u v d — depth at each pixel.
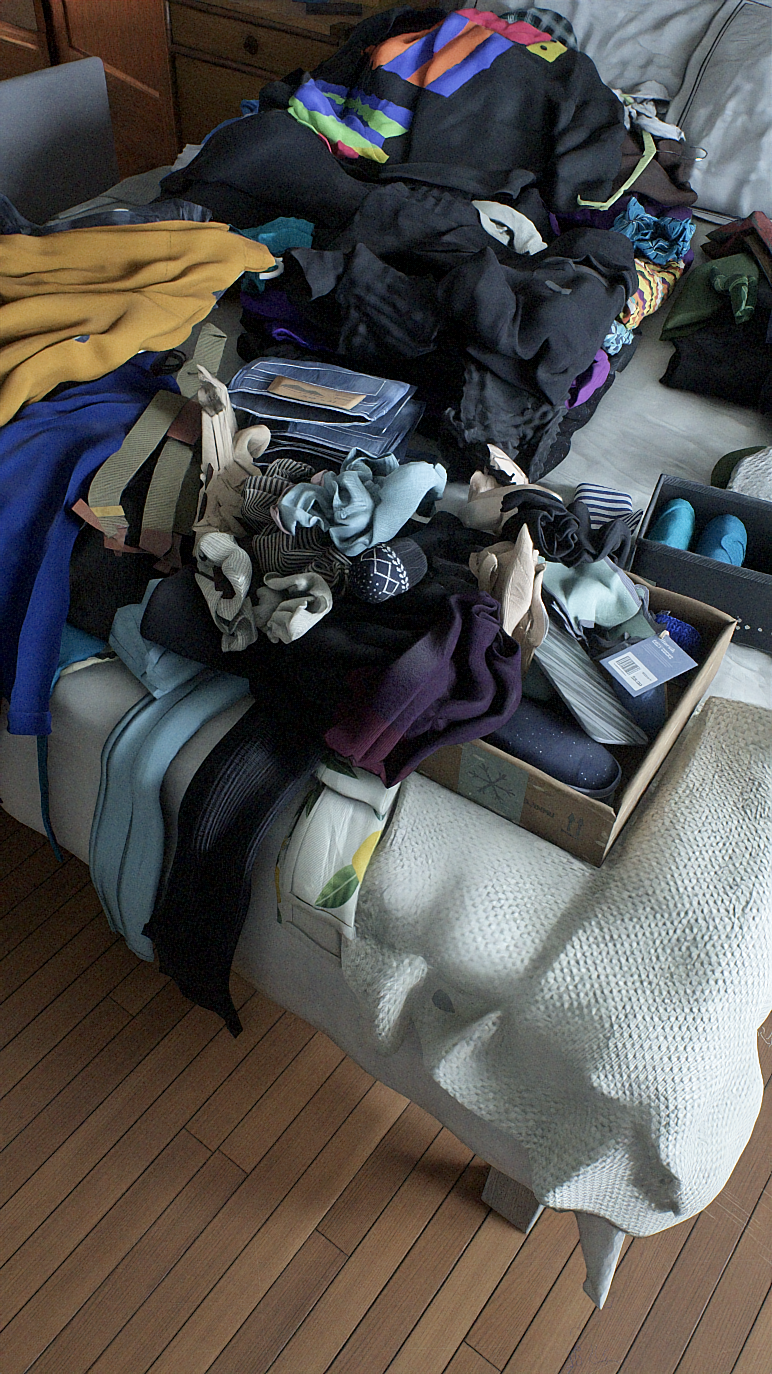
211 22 2.866
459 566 1.130
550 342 1.343
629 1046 0.883
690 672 1.171
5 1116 1.439
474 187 1.856
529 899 0.984
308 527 1.146
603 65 2.215
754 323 1.668
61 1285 1.298
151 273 1.317
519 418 1.375
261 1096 1.475
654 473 1.482
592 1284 1.113
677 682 1.179
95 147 2.435
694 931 0.932
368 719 0.986
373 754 1.008
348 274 1.402
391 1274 1.324
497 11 2.300
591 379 1.473
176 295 1.330
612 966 0.931
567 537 1.115
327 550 1.152
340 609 1.084
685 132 2.080
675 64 2.157
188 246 1.353
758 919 0.937
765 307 1.683
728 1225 1.377
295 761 1.075
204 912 1.115
